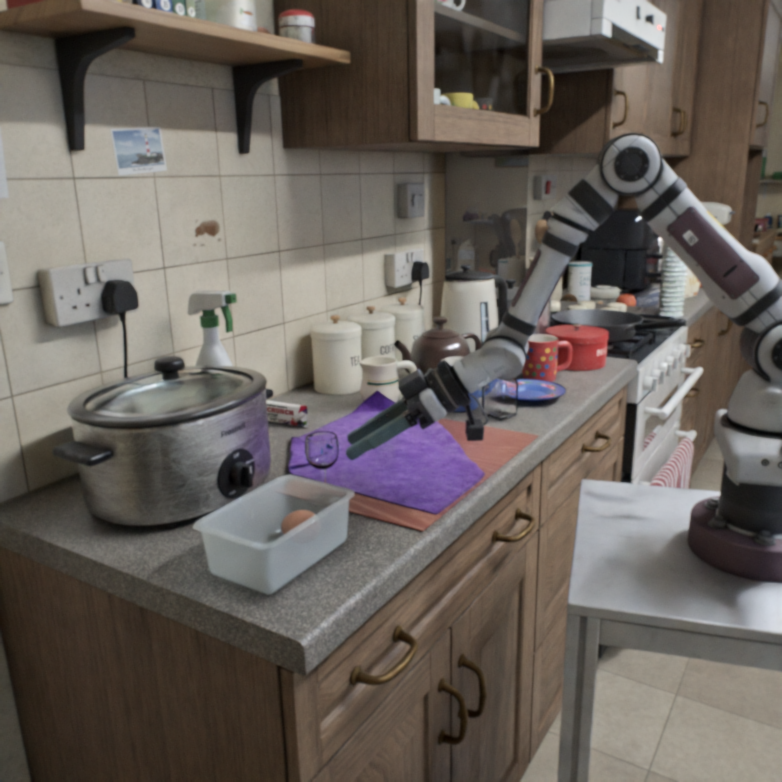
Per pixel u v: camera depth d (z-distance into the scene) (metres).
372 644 0.902
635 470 1.900
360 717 0.892
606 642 0.890
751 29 3.094
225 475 0.998
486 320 1.731
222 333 1.401
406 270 1.885
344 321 1.607
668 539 1.035
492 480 1.116
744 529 0.951
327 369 1.552
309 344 1.636
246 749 0.832
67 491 1.106
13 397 1.060
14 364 1.054
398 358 1.765
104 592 0.909
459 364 0.977
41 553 0.970
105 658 0.949
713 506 1.022
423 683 1.034
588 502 1.155
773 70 3.461
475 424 1.020
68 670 1.011
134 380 1.109
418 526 0.967
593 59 2.116
